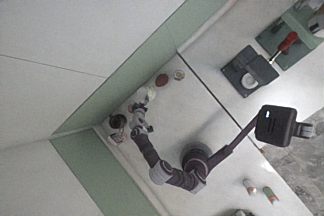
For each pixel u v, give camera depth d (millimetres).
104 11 335
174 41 687
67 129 702
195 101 837
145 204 839
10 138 484
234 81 776
